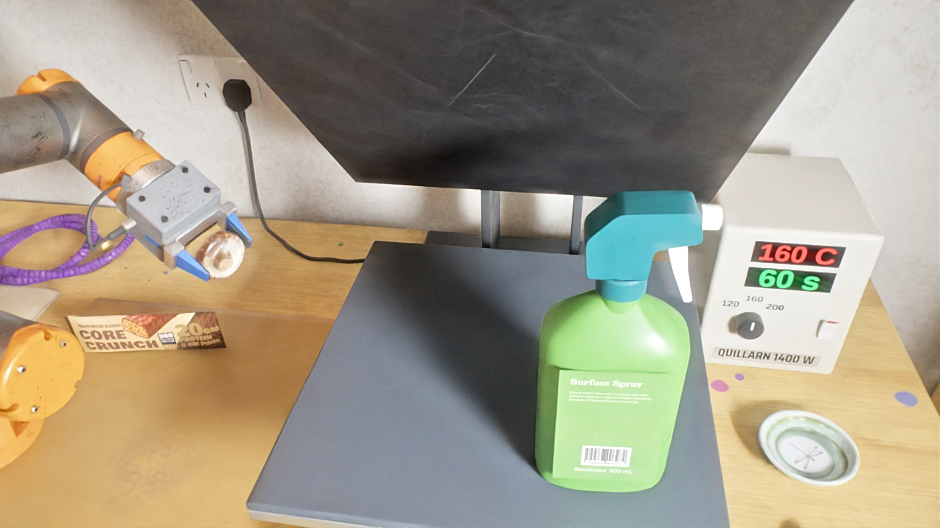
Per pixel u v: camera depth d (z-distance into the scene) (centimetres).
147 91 106.5
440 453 59.0
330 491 56.2
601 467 53.1
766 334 80.5
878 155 93.5
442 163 67.4
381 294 76.8
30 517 70.1
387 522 53.9
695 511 53.9
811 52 41.1
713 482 55.9
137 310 96.2
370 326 72.5
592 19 40.1
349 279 100.6
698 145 56.5
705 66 44.0
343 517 54.4
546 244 97.7
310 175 110.6
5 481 73.7
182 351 89.2
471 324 72.3
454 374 66.5
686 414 61.7
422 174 71.4
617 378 47.4
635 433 50.5
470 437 60.3
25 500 71.7
